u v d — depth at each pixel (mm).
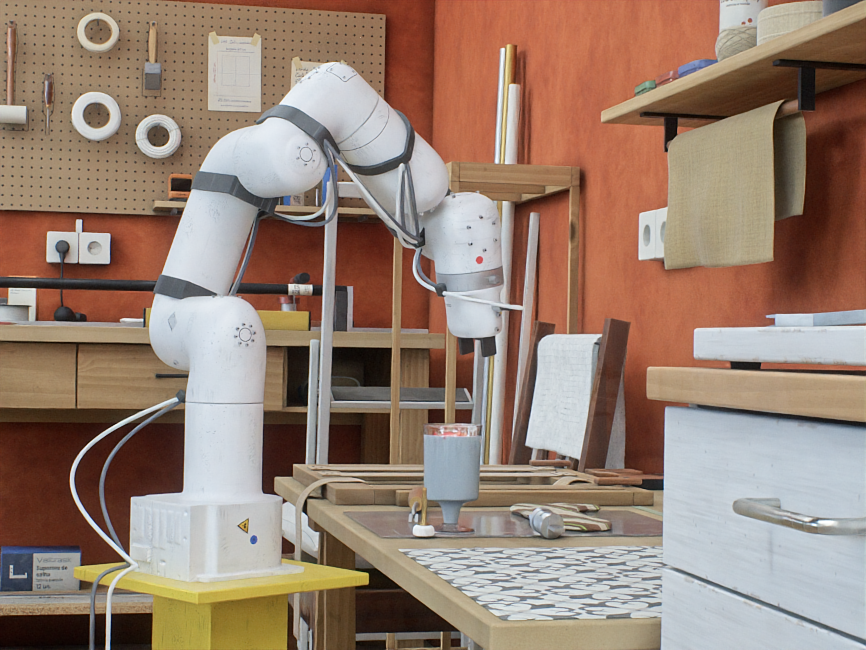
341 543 2445
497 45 4074
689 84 2276
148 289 4085
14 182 4510
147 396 3992
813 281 2314
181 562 1618
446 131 4611
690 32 2797
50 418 4492
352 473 2388
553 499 2195
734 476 1123
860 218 2180
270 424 4680
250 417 1676
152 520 1656
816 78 2177
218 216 1798
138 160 4583
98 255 4538
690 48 2796
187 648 1654
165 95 4601
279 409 4062
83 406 3959
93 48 4500
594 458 2755
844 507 964
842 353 1003
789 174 2169
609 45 3220
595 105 3299
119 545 1645
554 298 3549
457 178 3293
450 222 1836
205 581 1610
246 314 1674
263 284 4150
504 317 3742
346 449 4727
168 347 1730
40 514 4539
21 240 4534
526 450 3184
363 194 1854
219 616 1637
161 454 4612
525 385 3192
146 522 1661
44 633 4539
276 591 1612
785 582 1040
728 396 1106
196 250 1788
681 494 1219
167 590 1580
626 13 3125
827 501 986
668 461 1247
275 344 4033
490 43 4143
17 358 3926
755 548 1087
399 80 4770
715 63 2188
